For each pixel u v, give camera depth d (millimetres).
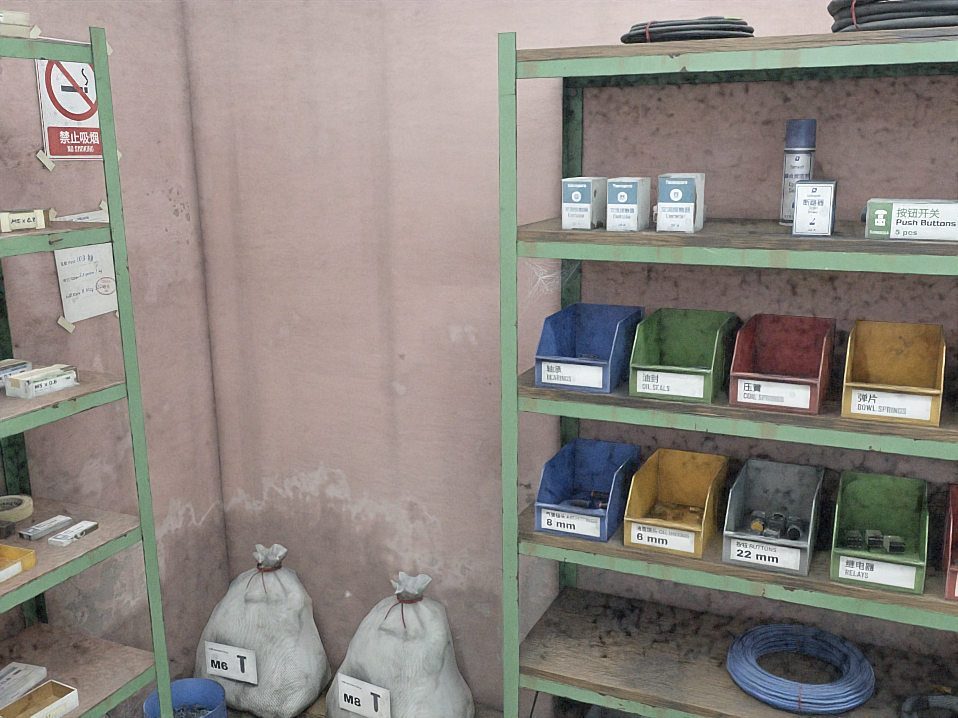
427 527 2437
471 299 2243
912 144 1788
